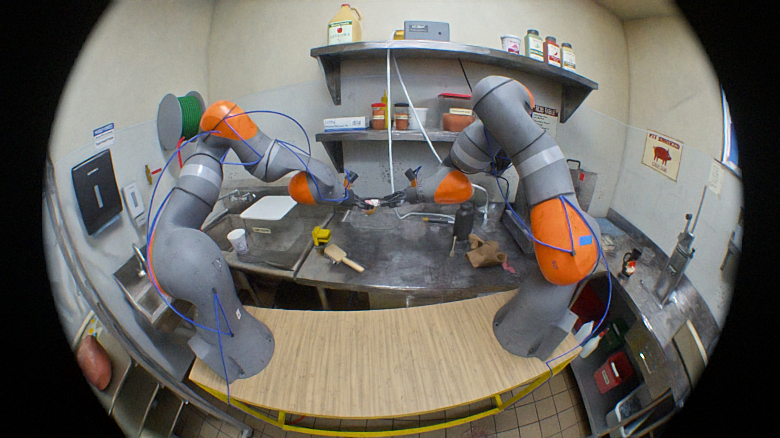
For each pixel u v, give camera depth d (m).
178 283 0.267
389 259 0.968
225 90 1.075
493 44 0.901
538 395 0.850
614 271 0.720
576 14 0.649
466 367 0.483
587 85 0.680
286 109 1.148
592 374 0.689
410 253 1.007
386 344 0.572
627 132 0.945
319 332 0.598
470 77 1.011
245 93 1.094
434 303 0.863
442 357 0.523
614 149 1.040
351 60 1.012
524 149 0.426
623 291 0.596
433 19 0.871
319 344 0.557
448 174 0.772
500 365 0.469
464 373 0.466
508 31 0.845
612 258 0.814
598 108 0.940
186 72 0.796
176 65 0.682
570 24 0.709
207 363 0.316
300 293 1.470
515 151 0.448
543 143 0.399
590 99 0.928
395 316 0.673
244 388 0.364
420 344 0.570
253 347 0.438
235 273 1.075
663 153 0.589
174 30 0.510
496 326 0.590
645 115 0.696
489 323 0.618
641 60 0.519
